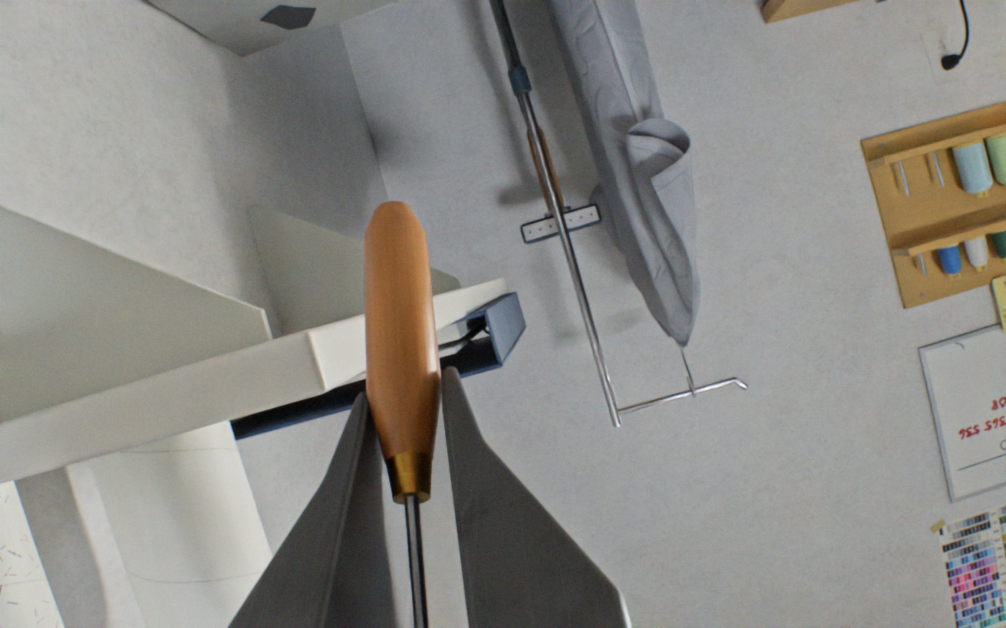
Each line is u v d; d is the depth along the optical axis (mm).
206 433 262
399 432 154
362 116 1514
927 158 1453
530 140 1296
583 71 1007
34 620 278
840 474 1520
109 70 584
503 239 1538
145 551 249
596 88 996
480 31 1513
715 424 1532
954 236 1383
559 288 1537
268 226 804
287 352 205
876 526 1521
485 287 648
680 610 1563
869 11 1453
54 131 491
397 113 1537
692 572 1555
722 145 1494
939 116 1457
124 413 210
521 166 1526
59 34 521
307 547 127
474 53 1517
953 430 1488
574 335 1541
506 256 1540
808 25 1465
